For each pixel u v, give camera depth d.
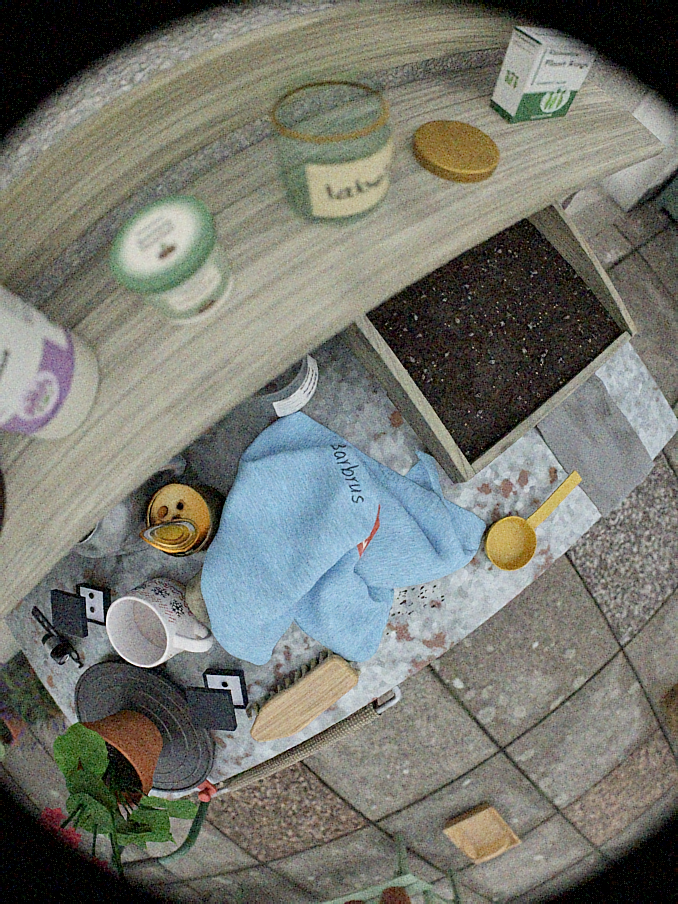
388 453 0.542
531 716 1.317
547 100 0.225
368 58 0.193
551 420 0.538
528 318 0.506
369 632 0.515
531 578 0.528
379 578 0.497
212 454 0.542
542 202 0.250
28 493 0.229
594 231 1.473
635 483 0.535
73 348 0.202
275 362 0.236
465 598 0.527
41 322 0.171
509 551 0.529
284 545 0.477
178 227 0.179
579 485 0.537
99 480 0.230
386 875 1.244
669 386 1.417
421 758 1.309
